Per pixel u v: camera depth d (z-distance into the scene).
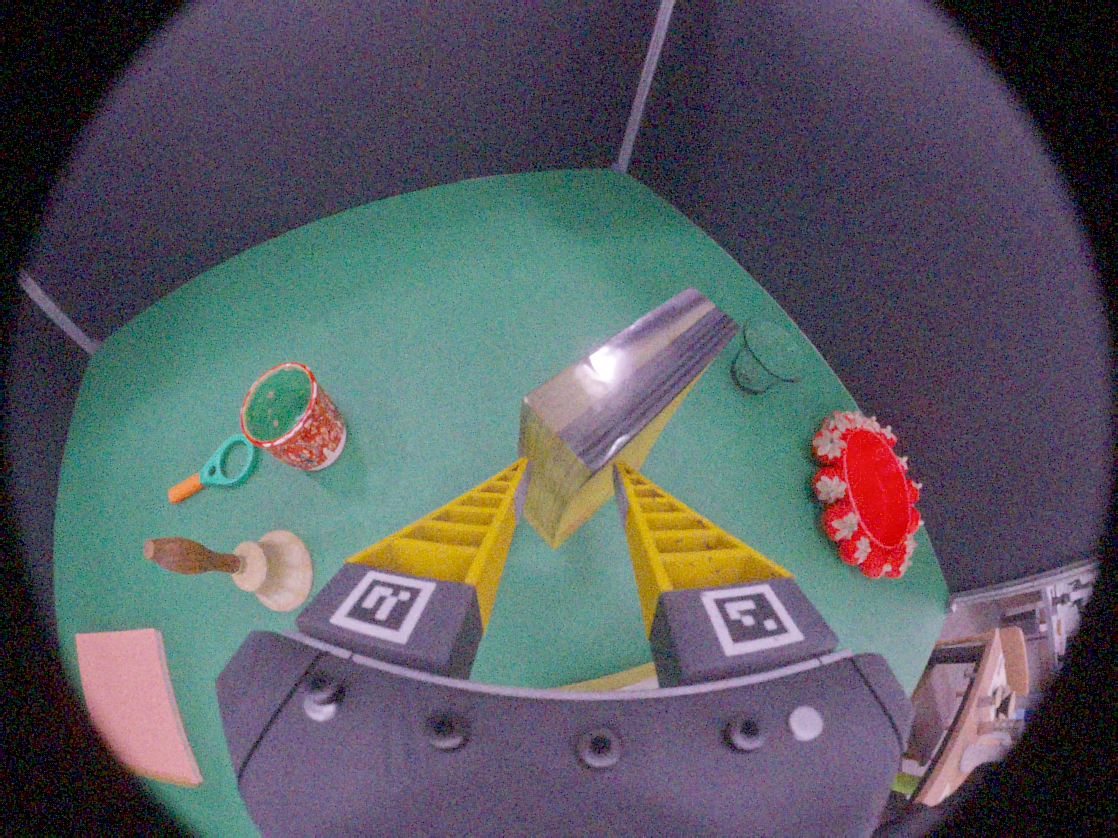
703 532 0.090
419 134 0.455
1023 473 0.174
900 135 0.200
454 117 0.456
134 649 0.118
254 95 0.224
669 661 0.052
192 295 0.364
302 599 0.222
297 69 0.234
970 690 0.297
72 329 0.191
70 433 0.185
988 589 0.215
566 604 0.267
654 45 0.416
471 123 0.482
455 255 0.460
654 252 0.538
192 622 0.173
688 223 0.626
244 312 0.362
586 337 0.413
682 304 0.165
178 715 0.111
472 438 0.329
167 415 0.265
